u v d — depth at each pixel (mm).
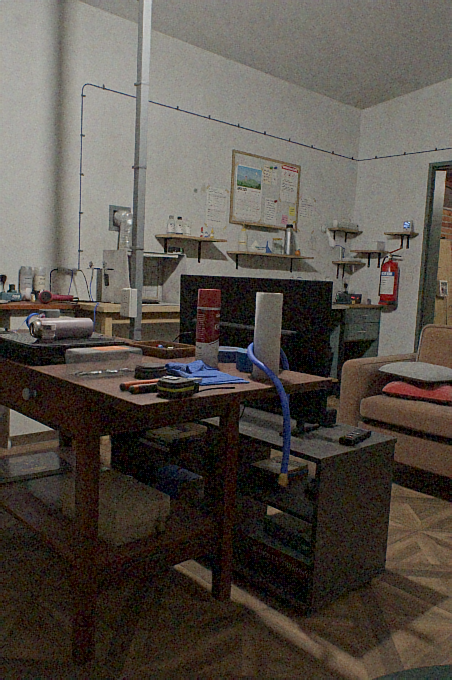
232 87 4499
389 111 5385
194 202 4374
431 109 5086
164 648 1578
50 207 3624
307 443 1808
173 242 4285
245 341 2014
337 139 5412
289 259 5151
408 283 5310
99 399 1270
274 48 4306
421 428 2723
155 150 4093
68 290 3767
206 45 4221
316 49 4347
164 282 3990
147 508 1684
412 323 5296
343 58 4509
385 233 5295
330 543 1736
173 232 4130
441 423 2649
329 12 3843
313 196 5274
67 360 1615
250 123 4664
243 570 1911
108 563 1550
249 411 2204
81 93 3679
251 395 1367
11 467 2189
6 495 1966
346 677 1496
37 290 3555
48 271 3662
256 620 1727
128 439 2520
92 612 1497
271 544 1939
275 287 1959
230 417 1752
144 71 2517
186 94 4217
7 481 2084
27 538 2182
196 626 1684
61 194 3663
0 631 1619
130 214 3856
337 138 5410
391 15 3910
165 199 4195
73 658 1513
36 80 3479
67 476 2173
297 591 1787
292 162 5040
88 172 3770
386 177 5434
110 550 1612
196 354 1686
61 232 3691
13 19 3352
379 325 5525
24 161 3484
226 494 1777
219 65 4390
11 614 1700
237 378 1469
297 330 1899
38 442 3374
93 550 1478
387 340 5492
